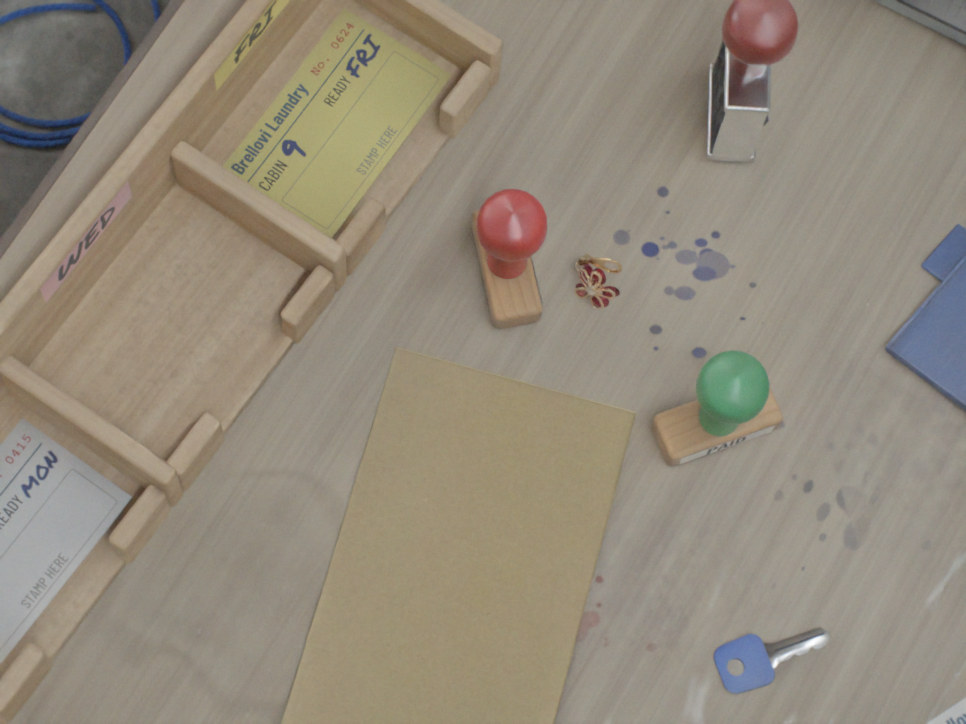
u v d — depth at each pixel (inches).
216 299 39.92
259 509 38.98
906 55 42.19
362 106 41.18
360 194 40.61
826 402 39.95
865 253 40.89
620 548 38.98
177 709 37.83
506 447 39.40
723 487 39.39
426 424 39.49
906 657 38.54
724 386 37.04
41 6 81.67
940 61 42.17
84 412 37.79
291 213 39.07
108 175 38.23
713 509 39.26
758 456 39.59
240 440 39.36
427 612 38.38
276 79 41.33
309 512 38.99
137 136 38.49
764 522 39.21
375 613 38.35
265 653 38.18
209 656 38.13
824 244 40.91
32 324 38.34
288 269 40.15
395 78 41.35
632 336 40.22
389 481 39.13
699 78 41.89
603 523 39.03
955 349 40.08
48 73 81.12
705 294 40.53
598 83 41.78
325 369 39.83
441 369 39.84
